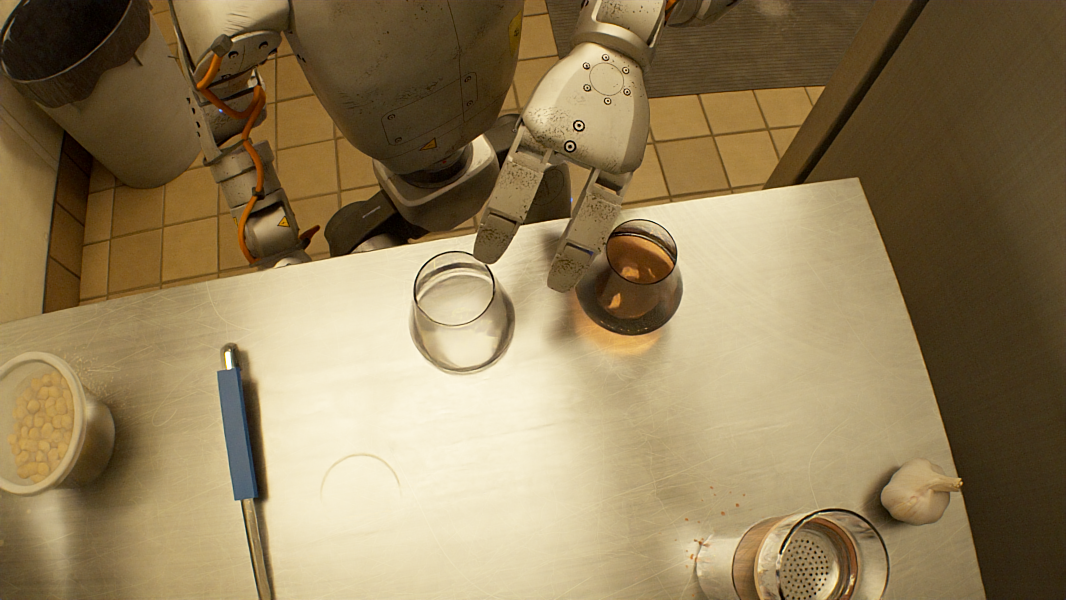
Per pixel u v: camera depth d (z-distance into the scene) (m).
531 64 1.769
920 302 0.711
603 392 0.558
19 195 1.308
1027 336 0.543
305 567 0.507
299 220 1.608
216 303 0.580
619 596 0.503
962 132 0.588
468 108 0.635
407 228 0.838
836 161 0.841
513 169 0.445
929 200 0.663
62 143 1.515
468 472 0.535
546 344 0.571
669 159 1.674
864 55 0.728
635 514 0.525
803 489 0.531
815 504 0.527
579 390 0.558
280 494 0.526
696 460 0.539
